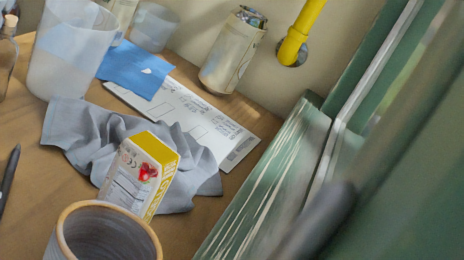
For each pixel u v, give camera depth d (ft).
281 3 2.712
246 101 2.848
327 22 2.668
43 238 1.283
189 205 1.683
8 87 1.795
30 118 1.709
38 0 3.176
